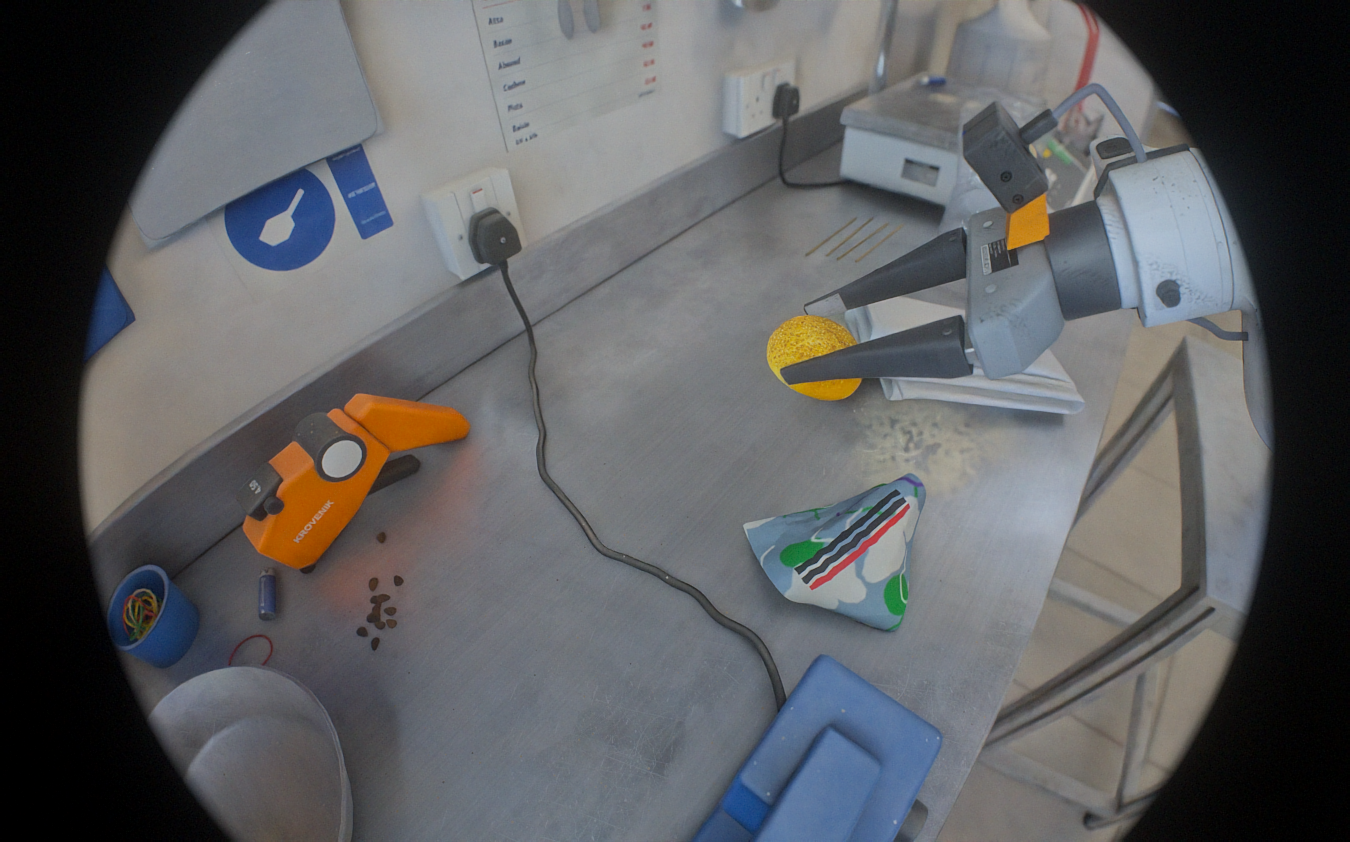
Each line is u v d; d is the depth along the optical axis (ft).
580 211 2.127
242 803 0.991
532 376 1.885
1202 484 1.668
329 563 1.427
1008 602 1.250
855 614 1.204
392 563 1.421
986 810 3.149
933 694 1.122
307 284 1.448
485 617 1.306
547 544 1.440
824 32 2.785
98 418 1.112
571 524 1.480
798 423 1.691
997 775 3.287
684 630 1.261
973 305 0.870
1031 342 0.847
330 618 1.314
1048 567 1.302
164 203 1.002
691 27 2.069
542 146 1.841
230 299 1.296
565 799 1.027
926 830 0.944
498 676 1.205
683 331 2.049
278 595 1.362
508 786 1.045
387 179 1.485
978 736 1.053
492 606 1.326
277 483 1.229
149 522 1.283
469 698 1.172
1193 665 3.554
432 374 1.865
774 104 2.540
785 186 2.903
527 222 1.956
